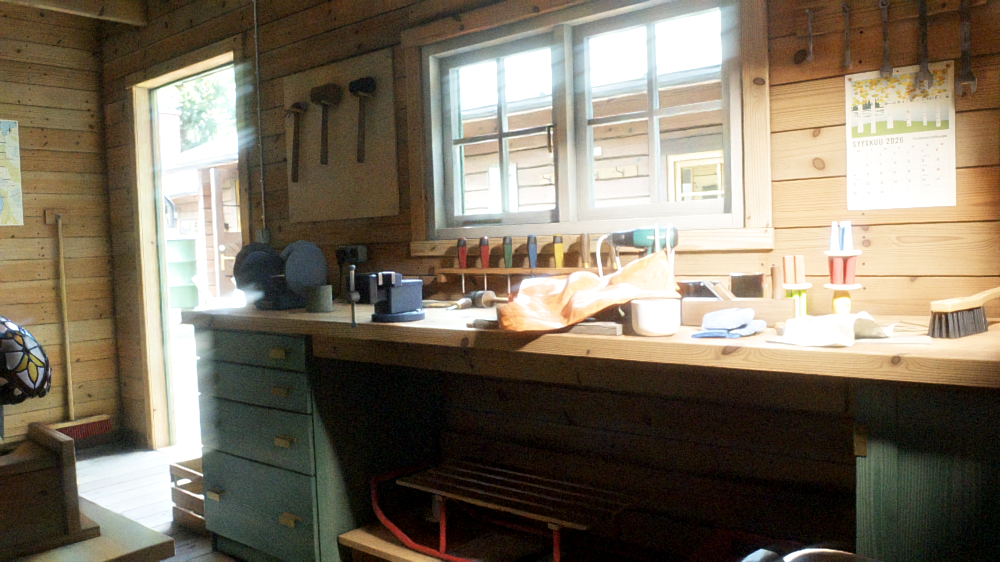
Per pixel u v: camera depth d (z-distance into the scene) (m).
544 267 2.536
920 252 1.826
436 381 2.807
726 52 2.152
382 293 2.118
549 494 2.159
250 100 3.534
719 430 2.183
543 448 2.528
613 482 2.346
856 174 1.905
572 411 2.501
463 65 2.772
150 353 4.315
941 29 1.764
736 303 1.732
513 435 2.664
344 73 3.085
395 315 2.116
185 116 23.157
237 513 2.684
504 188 2.694
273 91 3.417
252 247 2.835
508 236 2.542
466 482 2.296
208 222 10.090
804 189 1.990
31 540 1.112
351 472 2.513
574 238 2.433
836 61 1.918
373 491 2.414
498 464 2.472
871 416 1.344
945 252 1.791
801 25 1.948
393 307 2.127
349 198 3.113
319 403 2.415
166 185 15.963
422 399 2.754
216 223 8.572
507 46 2.640
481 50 2.714
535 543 2.343
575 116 2.484
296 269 2.634
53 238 4.289
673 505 2.221
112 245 4.528
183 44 3.882
